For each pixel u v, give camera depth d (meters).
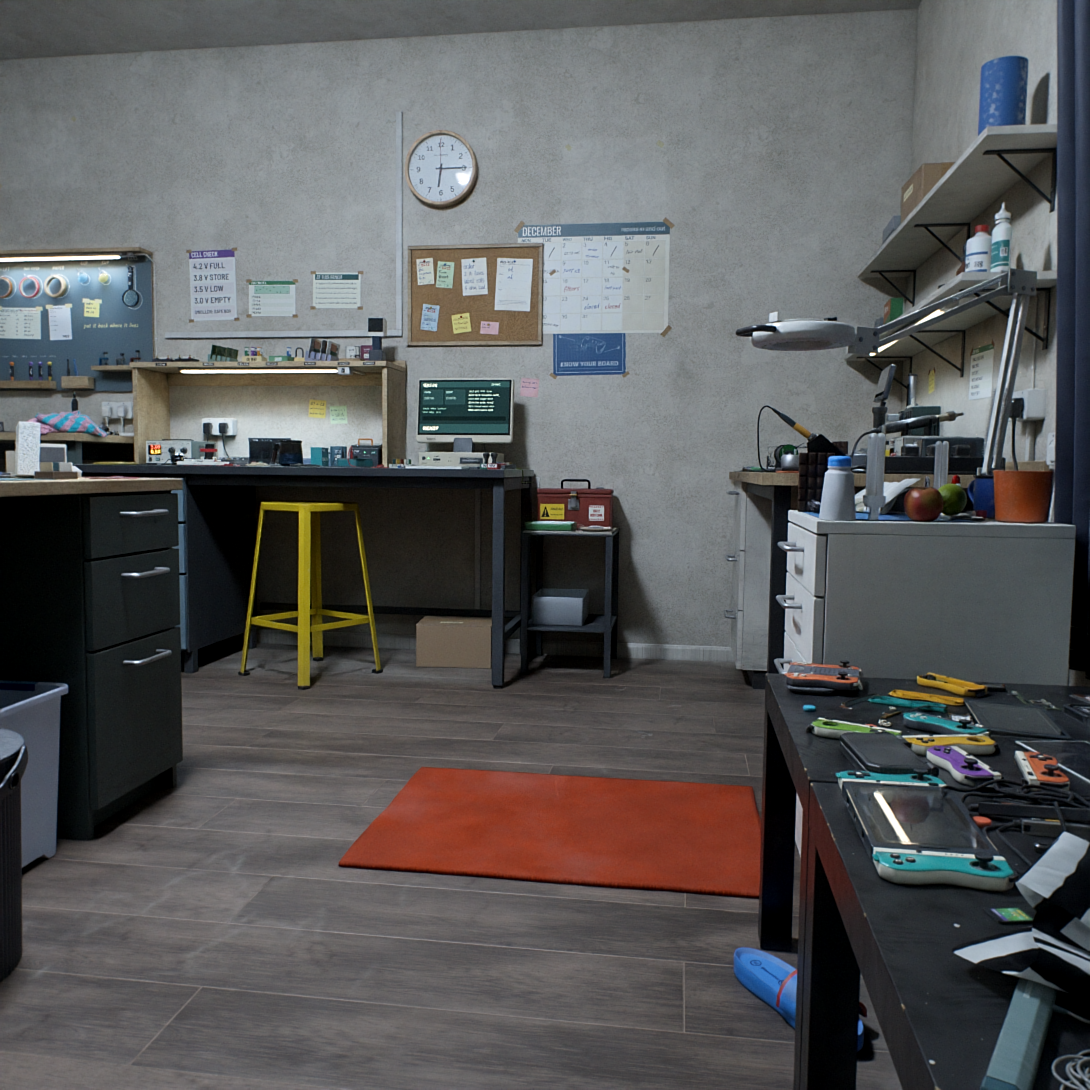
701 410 3.851
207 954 1.522
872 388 3.748
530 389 3.944
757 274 3.778
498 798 2.239
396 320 3.988
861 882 0.772
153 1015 1.352
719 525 3.876
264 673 3.585
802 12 3.658
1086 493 1.776
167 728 2.231
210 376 4.101
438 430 3.835
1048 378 2.234
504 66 3.858
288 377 4.051
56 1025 1.325
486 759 2.557
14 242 4.228
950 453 2.415
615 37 3.786
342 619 4.142
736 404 3.829
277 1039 1.298
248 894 1.736
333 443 4.086
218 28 3.848
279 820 2.100
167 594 2.218
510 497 3.992
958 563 1.592
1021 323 1.939
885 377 3.035
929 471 2.208
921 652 1.612
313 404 4.085
